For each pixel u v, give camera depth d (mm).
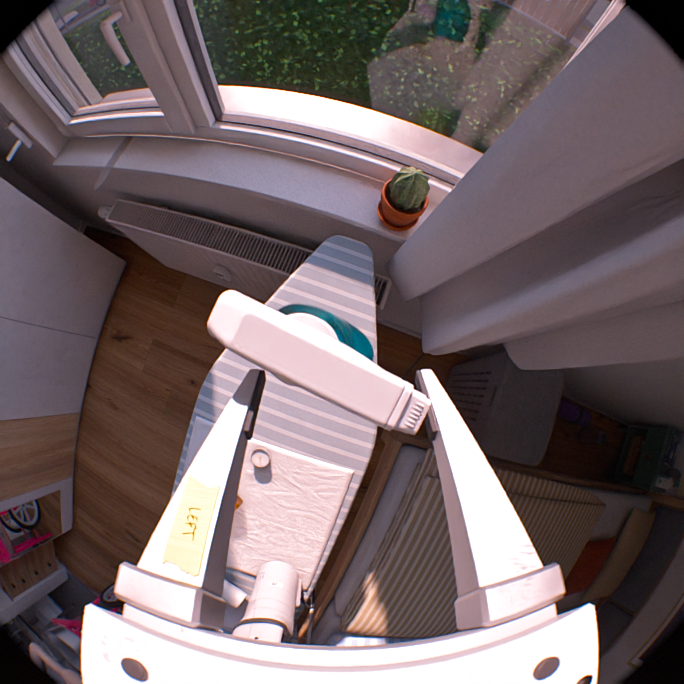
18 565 629
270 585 464
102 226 1456
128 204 826
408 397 98
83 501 1312
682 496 774
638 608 506
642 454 1166
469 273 493
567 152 166
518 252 359
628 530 880
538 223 243
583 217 234
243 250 854
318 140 565
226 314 109
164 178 688
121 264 1390
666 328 240
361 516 1111
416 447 1123
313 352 100
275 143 585
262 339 101
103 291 1312
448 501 83
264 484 581
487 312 404
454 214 370
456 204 355
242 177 605
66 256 952
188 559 57
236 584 548
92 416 1386
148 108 501
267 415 598
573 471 1492
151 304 1475
